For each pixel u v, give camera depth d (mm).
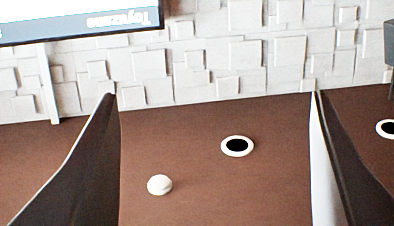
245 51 3297
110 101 149
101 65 3240
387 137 3142
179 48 3262
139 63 3259
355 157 128
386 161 2998
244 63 3339
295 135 3201
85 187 125
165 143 3195
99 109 146
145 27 3037
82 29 2998
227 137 3213
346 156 128
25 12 2905
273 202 2813
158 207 2821
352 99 3437
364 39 3350
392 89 3372
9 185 2974
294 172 2971
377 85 3539
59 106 3361
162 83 3362
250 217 2744
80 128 3328
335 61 3417
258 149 3124
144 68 3280
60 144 3223
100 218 136
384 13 3264
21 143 3242
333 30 3304
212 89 3434
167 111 3420
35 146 3217
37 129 3336
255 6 3152
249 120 3322
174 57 3289
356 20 3294
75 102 3359
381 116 3297
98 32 3020
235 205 2810
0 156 3159
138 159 3101
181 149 3151
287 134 3211
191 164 3054
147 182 2961
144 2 2959
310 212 2748
